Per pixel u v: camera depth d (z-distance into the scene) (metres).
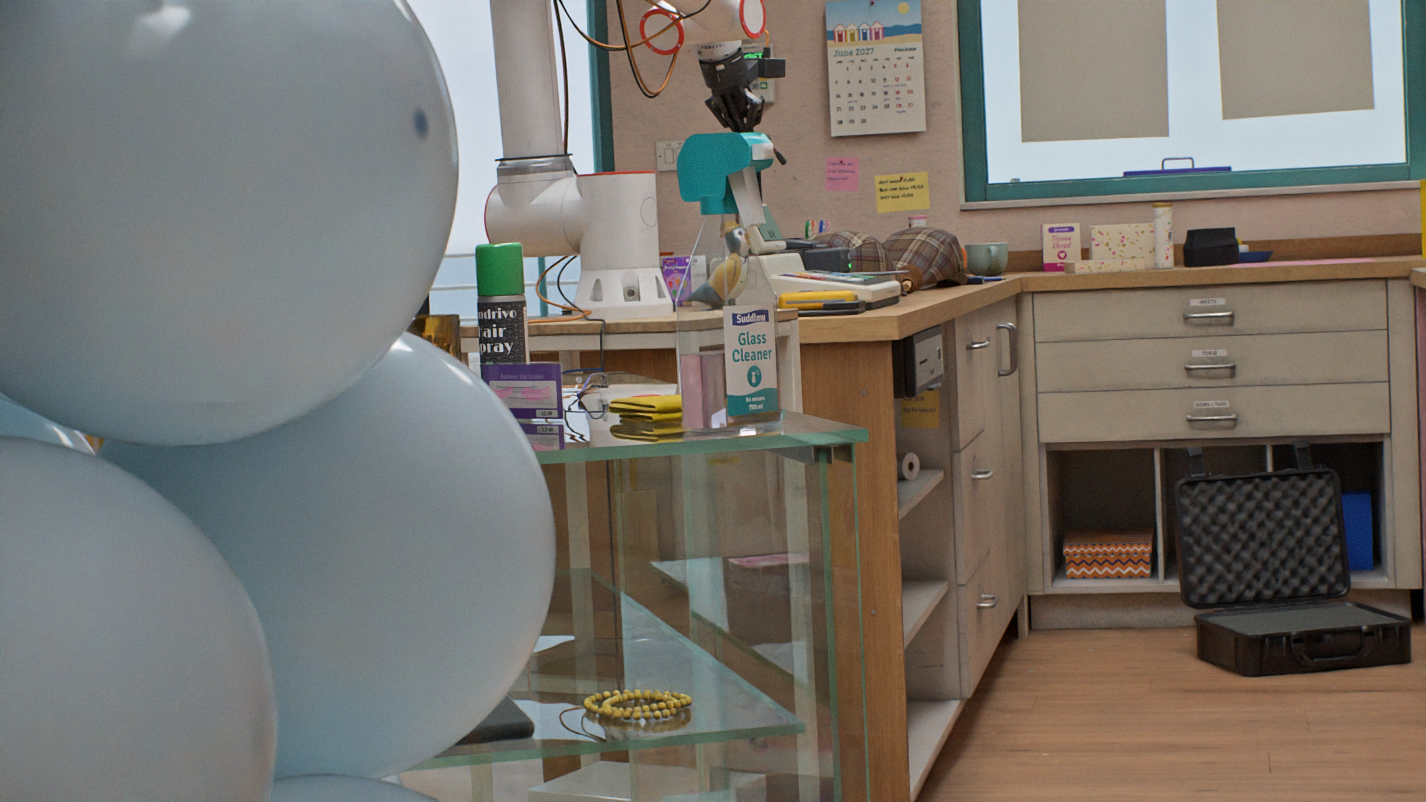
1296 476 5.755
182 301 0.781
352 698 0.924
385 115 0.809
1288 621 5.514
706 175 1.876
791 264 4.224
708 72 3.886
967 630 4.661
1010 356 5.464
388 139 0.809
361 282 0.815
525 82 3.458
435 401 0.951
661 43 3.764
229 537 0.907
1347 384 5.853
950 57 6.641
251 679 0.788
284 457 0.914
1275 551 5.718
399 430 0.931
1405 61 6.517
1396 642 5.402
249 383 0.814
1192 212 6.535
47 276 0.776
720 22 3.673
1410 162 6.531
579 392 2.328
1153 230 6.200
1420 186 5.923
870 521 3.731
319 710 0.924
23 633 0.724
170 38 0.770
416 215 0.828
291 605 0.906
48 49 0.768
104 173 0.764
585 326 3.311
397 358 0.961
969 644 4.685
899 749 3.750
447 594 0.928
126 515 0.774
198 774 0.755
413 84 0.827
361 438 0.923
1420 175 6.528
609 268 3.404
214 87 0.770
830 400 3.730
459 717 0.964
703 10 3.628
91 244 0.770
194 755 0.753
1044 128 6.765
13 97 0.768
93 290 0.777
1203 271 5.890
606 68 6.873
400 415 0.936
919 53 6.637
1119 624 6.088
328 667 0.915
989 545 5.142
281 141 0.779
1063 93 6.746
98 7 0.771
